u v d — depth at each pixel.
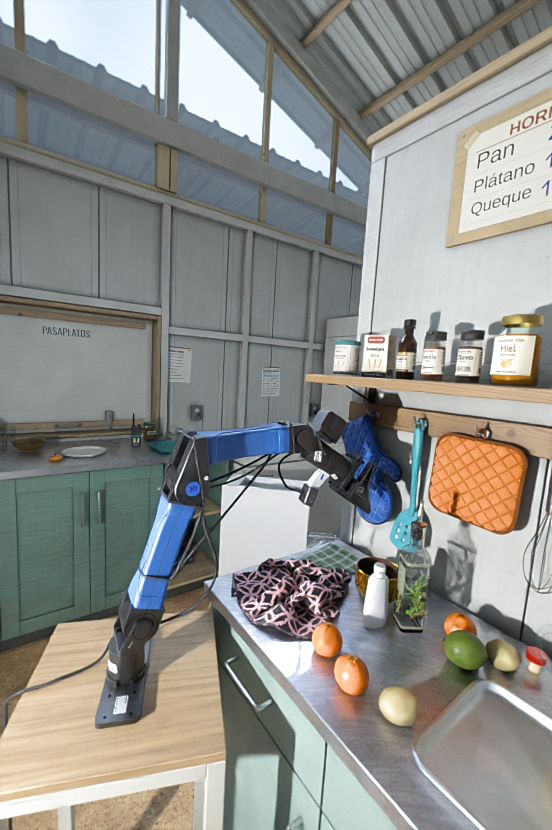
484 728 0.560
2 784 0.504
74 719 0.600
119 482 1.903
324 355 3.343
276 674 0.659
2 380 2.109
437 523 0.917
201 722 0.607
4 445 2.056
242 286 2.851
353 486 0.816
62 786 0.511
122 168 3.118
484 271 0.810
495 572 0.809
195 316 2.676
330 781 0.578
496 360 0.665
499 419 0.794
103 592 1.925
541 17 2.299
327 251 3.237
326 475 0.837
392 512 1.025
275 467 2.393
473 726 0.562
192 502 0.657
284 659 0.675
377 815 0.503
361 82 3.056
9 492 1.626
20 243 2.037
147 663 0.713
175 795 1.210
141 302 2.447
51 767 0.528
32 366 2.182
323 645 0.672
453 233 0.853
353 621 0.789
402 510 0.999
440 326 0.896
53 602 1.799
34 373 2.193
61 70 1.994
